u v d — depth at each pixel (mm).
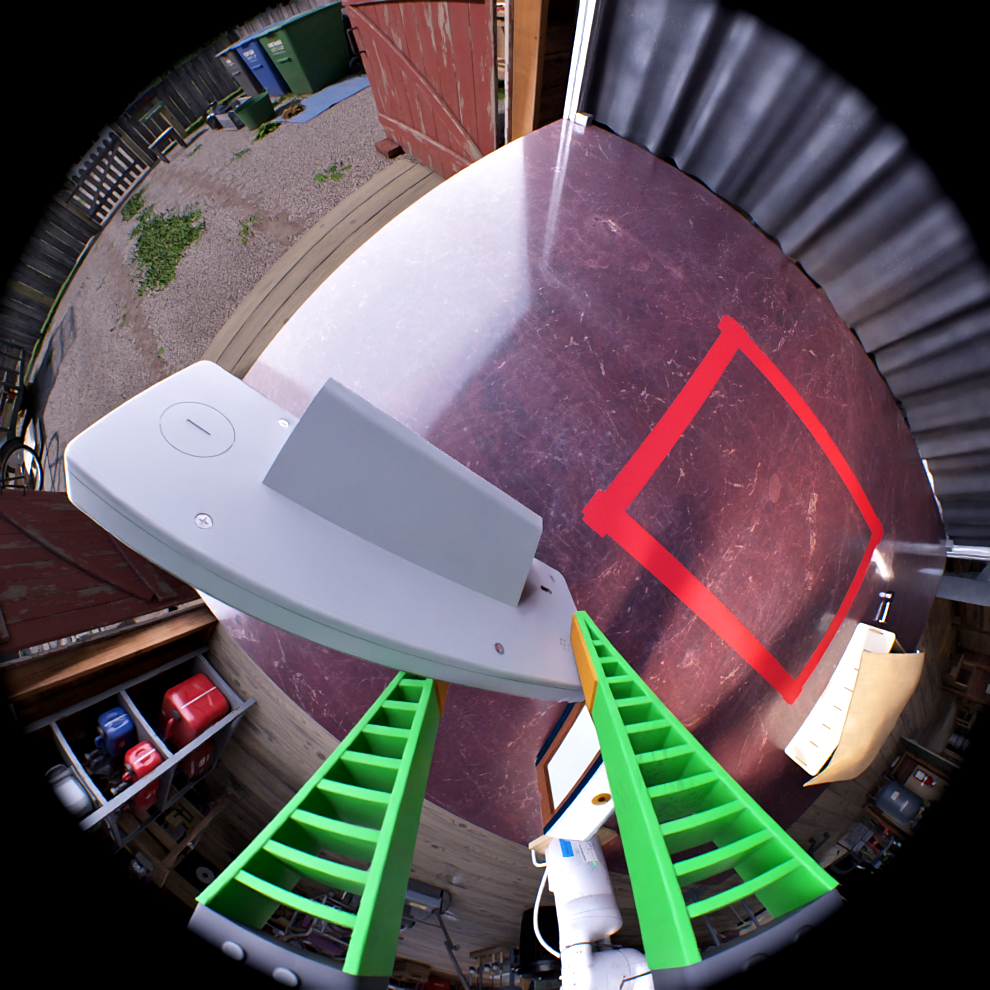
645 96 318
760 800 386
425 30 390
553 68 534
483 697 405
